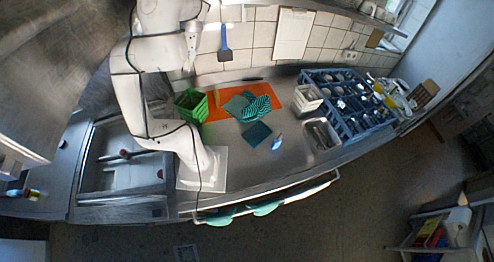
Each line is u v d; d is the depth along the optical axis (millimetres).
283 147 623
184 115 615
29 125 70
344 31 699
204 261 940
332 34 712
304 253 979
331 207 1200
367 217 1103
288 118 712
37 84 79
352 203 1204
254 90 813
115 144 728
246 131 648
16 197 326
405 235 907
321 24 648
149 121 318
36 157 77
